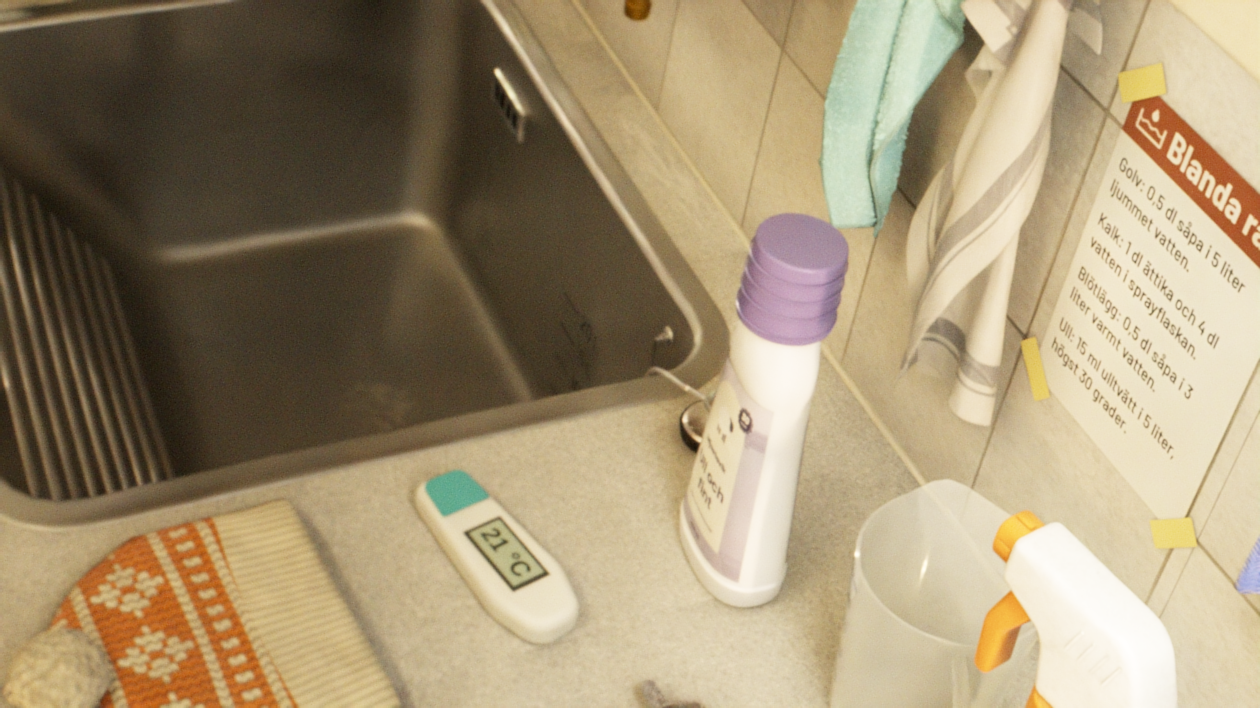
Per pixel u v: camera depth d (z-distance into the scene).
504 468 0.944
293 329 1.281
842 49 0.920
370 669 0.787
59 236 1.117
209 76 1.206
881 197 0.962
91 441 0.977
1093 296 0.896
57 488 0.882
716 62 1.164
